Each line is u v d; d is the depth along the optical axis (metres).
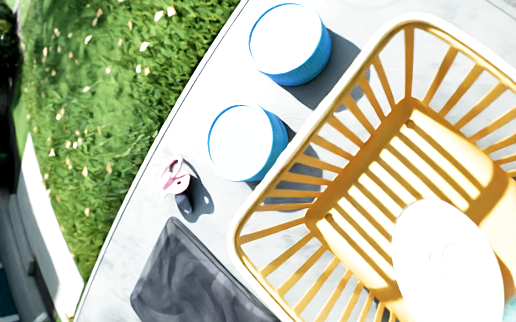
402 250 0.115
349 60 0.177
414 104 0.148
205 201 0.237
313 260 0.150
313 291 0.128
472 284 0.102
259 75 0.213
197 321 0.235
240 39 0.224
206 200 0.236
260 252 0.208
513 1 0.576
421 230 0.109
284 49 0.172
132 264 0.292
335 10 0.182
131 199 0.293
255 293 0.209
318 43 0.159
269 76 0.184
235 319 0.213
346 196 0.173
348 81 0.098
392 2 0.160
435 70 0.148
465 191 0.135
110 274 0.319
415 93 0.155
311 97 0.191
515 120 0.122
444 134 0.141
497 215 0.124
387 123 0.157
